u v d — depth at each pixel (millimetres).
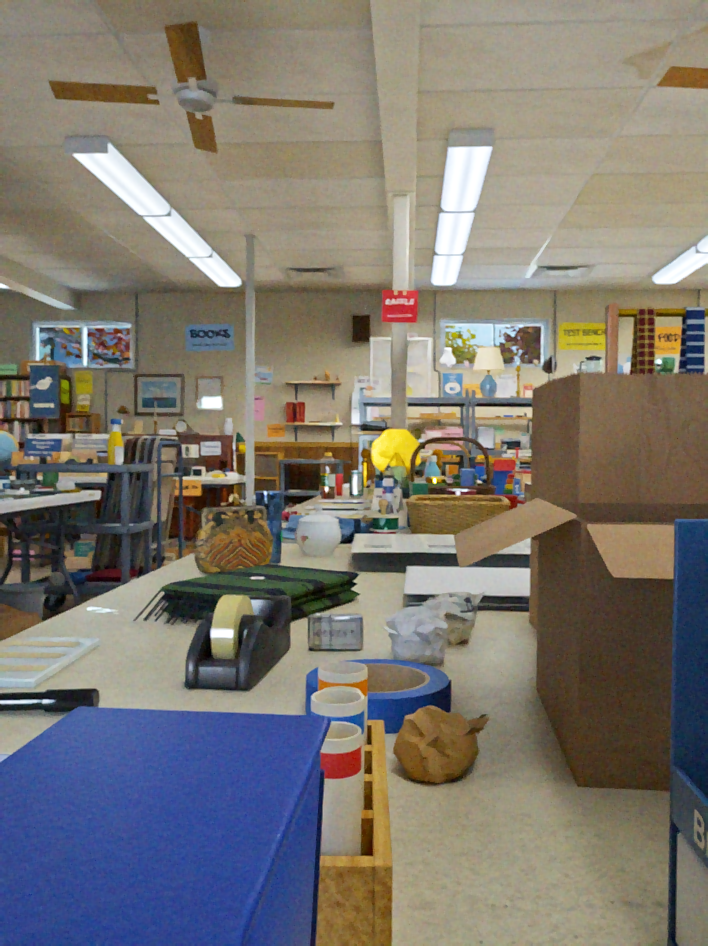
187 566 1400
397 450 4274
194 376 9038
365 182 5306
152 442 4840
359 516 2319
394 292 4950
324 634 804
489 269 7776
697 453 749
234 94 4033
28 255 7338
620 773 477
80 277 8243
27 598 3892
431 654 744
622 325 8730
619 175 5146
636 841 412
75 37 3476
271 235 6611
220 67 3737
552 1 3177
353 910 310
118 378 9093
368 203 5750
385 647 823
